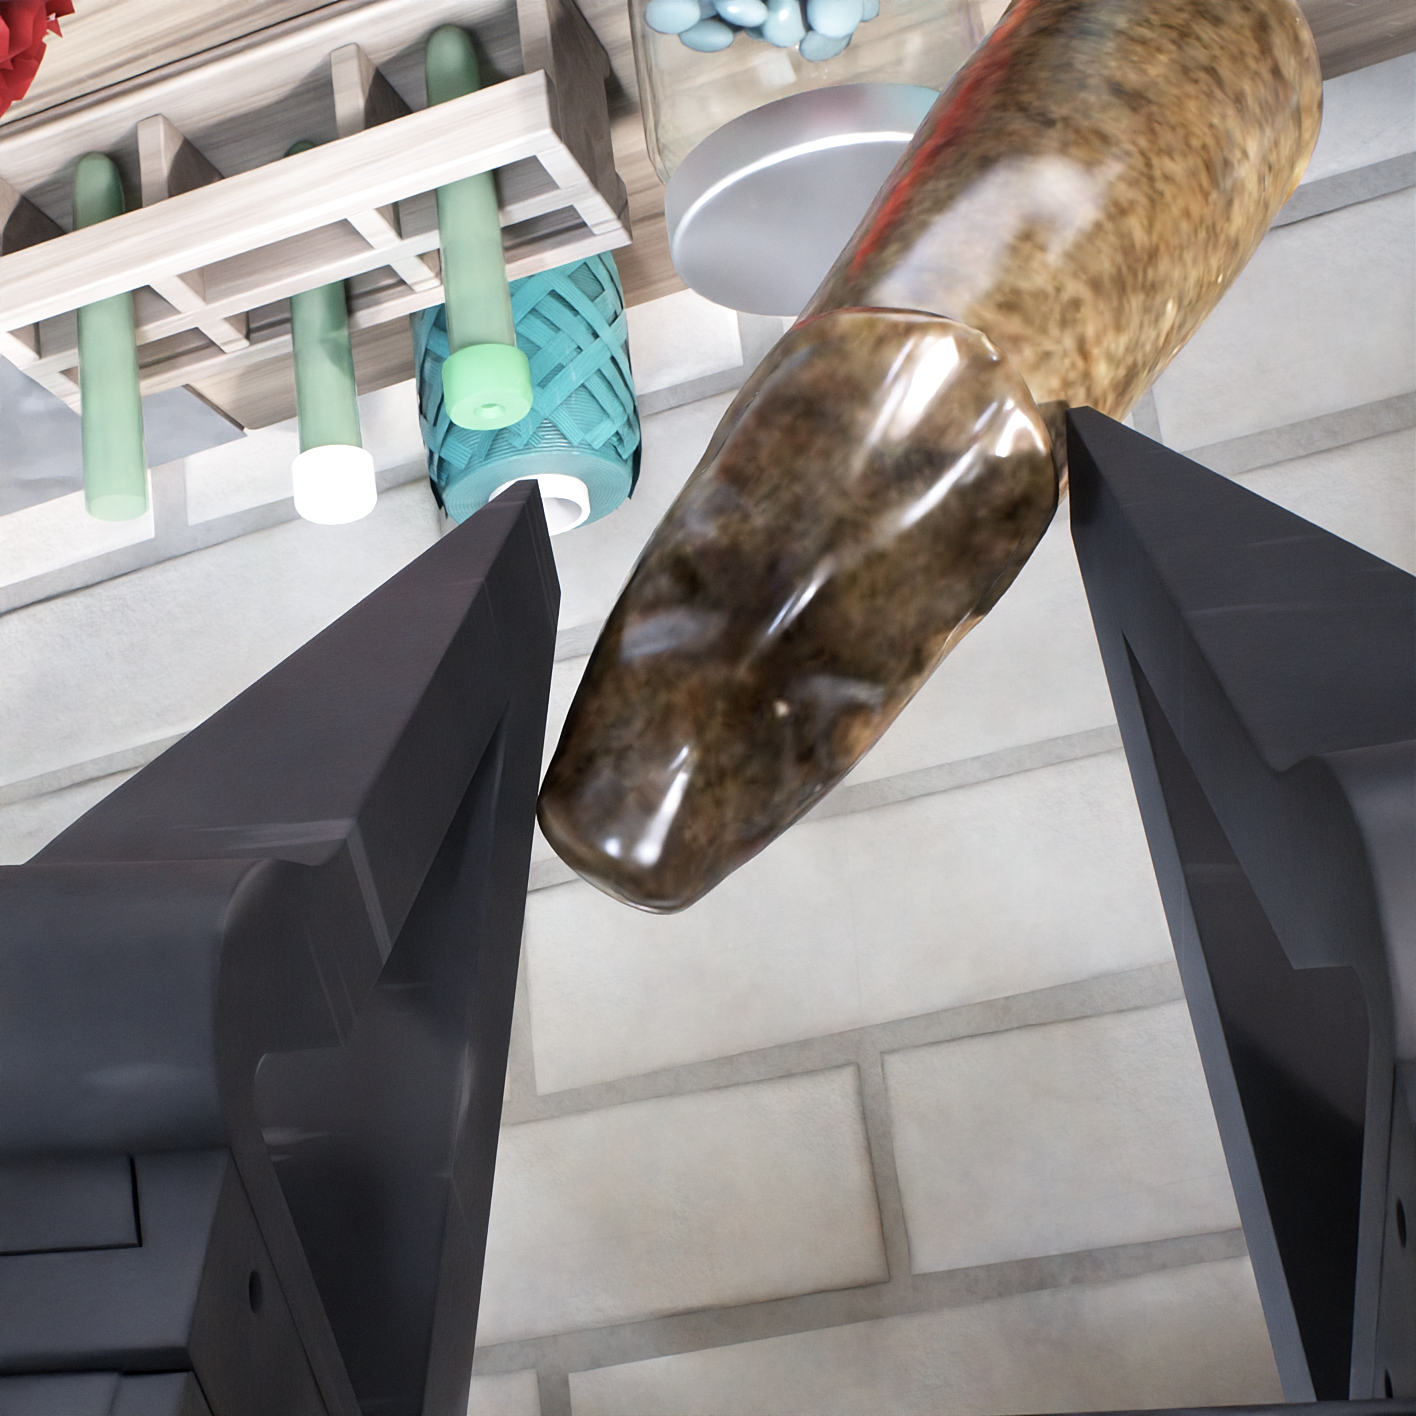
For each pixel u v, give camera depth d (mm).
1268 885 130
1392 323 724
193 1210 118
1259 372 738
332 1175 159
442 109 624
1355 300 730
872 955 751
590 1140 777
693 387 823
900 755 762
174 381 709
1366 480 717
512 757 173
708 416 815
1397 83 739
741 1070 764
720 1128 759
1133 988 717
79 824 145
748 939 769
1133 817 724
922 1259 724
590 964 791
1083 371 175
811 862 766
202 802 145
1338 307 732
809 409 163
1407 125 735
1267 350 738
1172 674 148
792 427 163
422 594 167
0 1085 122
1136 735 165
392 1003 164
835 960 755
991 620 759
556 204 641
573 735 168
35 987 122
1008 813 741
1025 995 731
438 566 170
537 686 180
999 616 758
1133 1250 701
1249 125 192
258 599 877
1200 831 156
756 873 773
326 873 135
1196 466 161
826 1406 728
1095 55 187
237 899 122
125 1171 121
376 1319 153
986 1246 717
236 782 147
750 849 168
